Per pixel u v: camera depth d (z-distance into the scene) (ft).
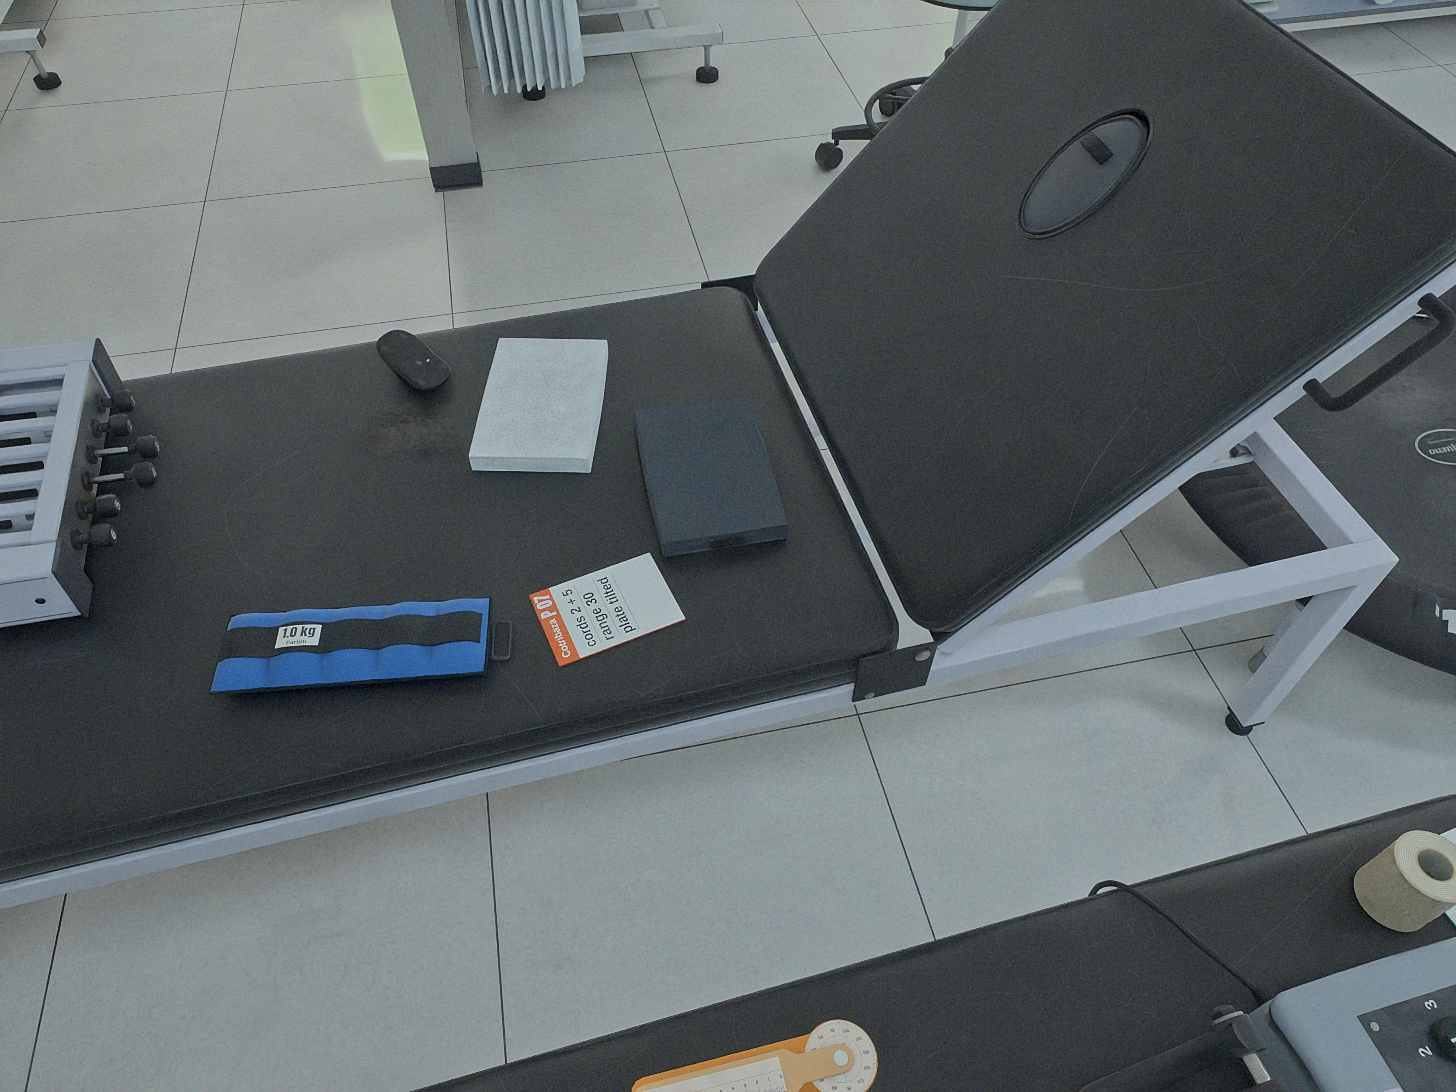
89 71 9.947
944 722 5.348
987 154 4.064
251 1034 4.366
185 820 3.271
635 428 4.323
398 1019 4.405
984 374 3.747
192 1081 4.249
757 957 4.575
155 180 8.697
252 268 7.897
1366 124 2.985
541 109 9.512
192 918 4.681
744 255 8.032
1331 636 4.604
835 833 4.952
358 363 4.586
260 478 4.138
